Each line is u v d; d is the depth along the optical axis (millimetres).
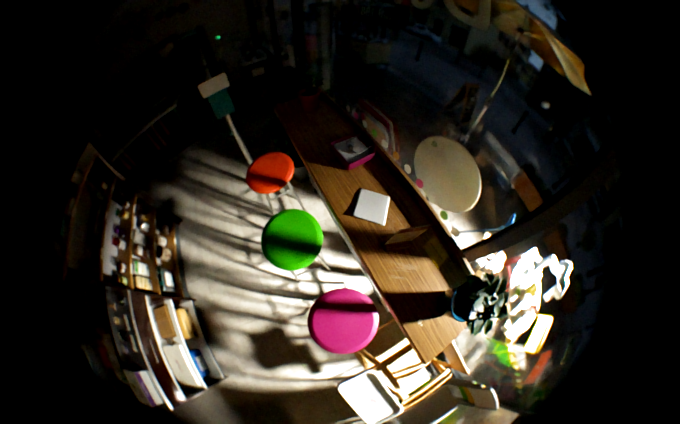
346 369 1035
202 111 2908
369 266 518
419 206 618
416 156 1236
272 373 980
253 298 1333
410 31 10895
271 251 819
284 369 1014
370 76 3415
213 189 1887
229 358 997
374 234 568
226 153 2180
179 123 1803
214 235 1605
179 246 1486
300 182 1926
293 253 819
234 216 1719
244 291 1357
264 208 1770
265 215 1732
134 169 1635
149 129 1468
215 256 1497
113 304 341
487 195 1876
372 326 650
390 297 468
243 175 1981
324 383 957
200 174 2010
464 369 384
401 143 2259
